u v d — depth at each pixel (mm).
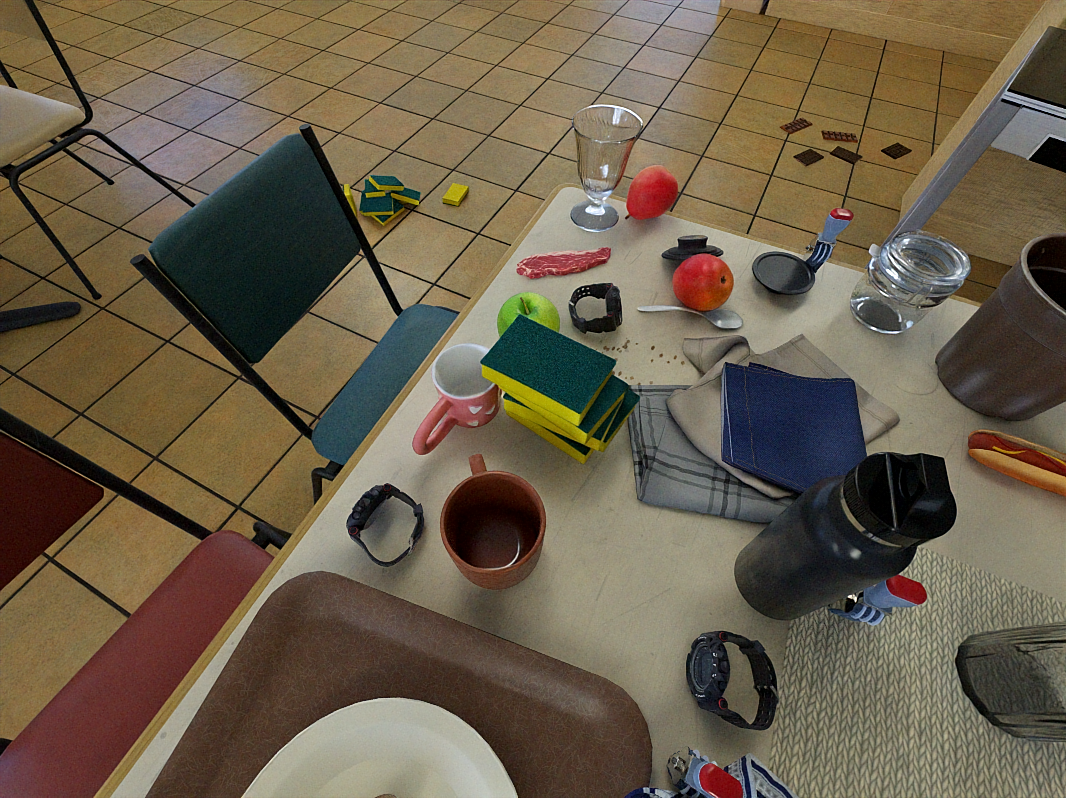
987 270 1802
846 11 2847
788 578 375
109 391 1468
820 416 553
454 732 383
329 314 1644
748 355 598
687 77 2580
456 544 456
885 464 301
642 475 517
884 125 2344
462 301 1684
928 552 486
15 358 1529
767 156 2188
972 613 455
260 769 385
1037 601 462
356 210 1933
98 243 1821
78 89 1491
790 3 2933
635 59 2685
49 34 1389
